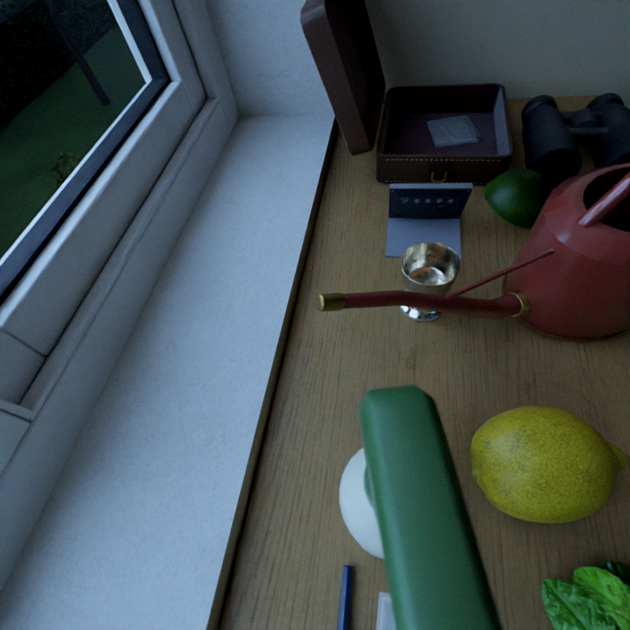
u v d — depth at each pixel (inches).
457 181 18.43
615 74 20.60
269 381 13.44
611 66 20.33
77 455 12.68
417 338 14.26
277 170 20.21
